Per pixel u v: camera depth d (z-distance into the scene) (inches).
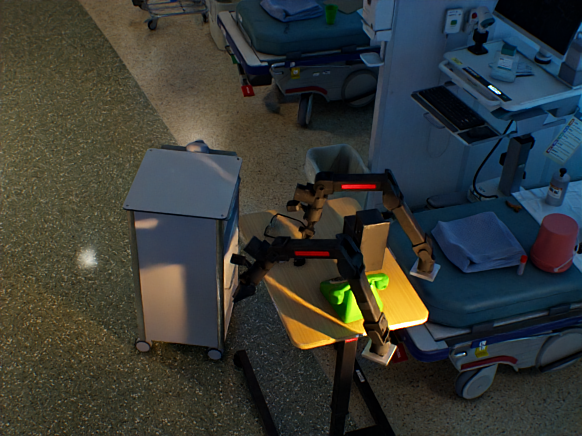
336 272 126.94
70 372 154.25
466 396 150.99
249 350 160.28
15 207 190.84
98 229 186.10
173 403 149.74
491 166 195.66
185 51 251.76
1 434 143.09
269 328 164.98
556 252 139.33
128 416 147.13
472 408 151.71
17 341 159.55
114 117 221.84
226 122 222.30
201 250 141.27
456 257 141.42
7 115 220.34
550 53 162.10
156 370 155.48
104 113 223.14
